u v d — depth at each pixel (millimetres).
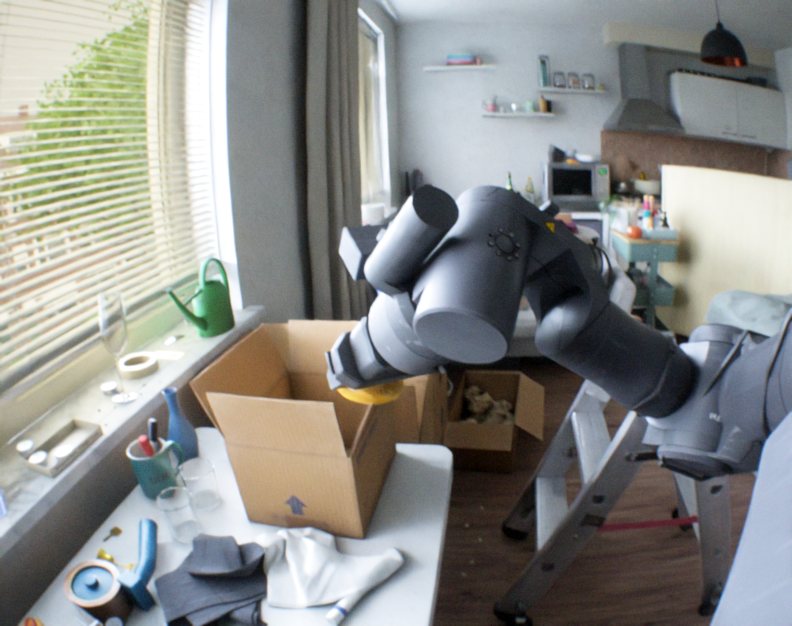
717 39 2291
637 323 379
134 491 767
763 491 86
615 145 3977
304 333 911
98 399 871
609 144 3982
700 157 3885
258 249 1566
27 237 660
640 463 990
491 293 312
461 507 1781
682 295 3027
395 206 4055
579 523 1054
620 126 3476
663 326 2917
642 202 3602
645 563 1360
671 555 1366
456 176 4238
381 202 3832
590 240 2481
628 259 2700
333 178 1983
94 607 428
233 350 787
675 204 2931
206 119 1294
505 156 4137
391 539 696
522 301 2680
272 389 846
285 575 601
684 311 3035
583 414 1385
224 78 1253
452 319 311
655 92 3781
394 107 3972
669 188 2940
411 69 4001
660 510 1610
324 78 1800
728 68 3578
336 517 685
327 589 572
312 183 1869
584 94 3886
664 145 3908
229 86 1287
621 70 3706
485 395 2250
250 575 596
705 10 2658
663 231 2613
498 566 1457
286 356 1391
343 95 1989
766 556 63
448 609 1285
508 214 349
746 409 310
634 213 2771
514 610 1190
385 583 604
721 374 373
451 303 306
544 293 403
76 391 963
